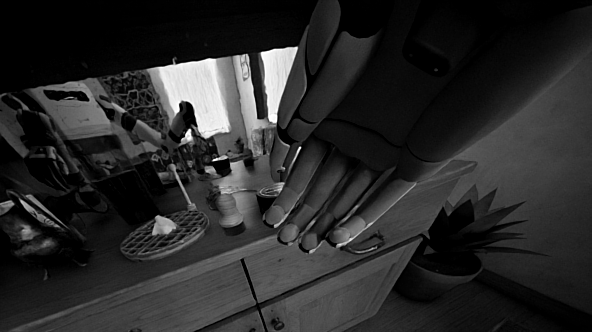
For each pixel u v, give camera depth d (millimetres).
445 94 52
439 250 775
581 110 562
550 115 615
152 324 306
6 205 278
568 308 728
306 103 68
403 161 80
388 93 63
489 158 786
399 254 515
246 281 330
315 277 415
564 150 616
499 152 753
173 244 271
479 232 663
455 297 934
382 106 68
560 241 692
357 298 611
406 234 455
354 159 104
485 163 802
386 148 80
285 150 101
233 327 415
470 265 780
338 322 698
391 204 99
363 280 544
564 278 715
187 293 292
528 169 701
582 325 710
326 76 57
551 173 656
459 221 671
